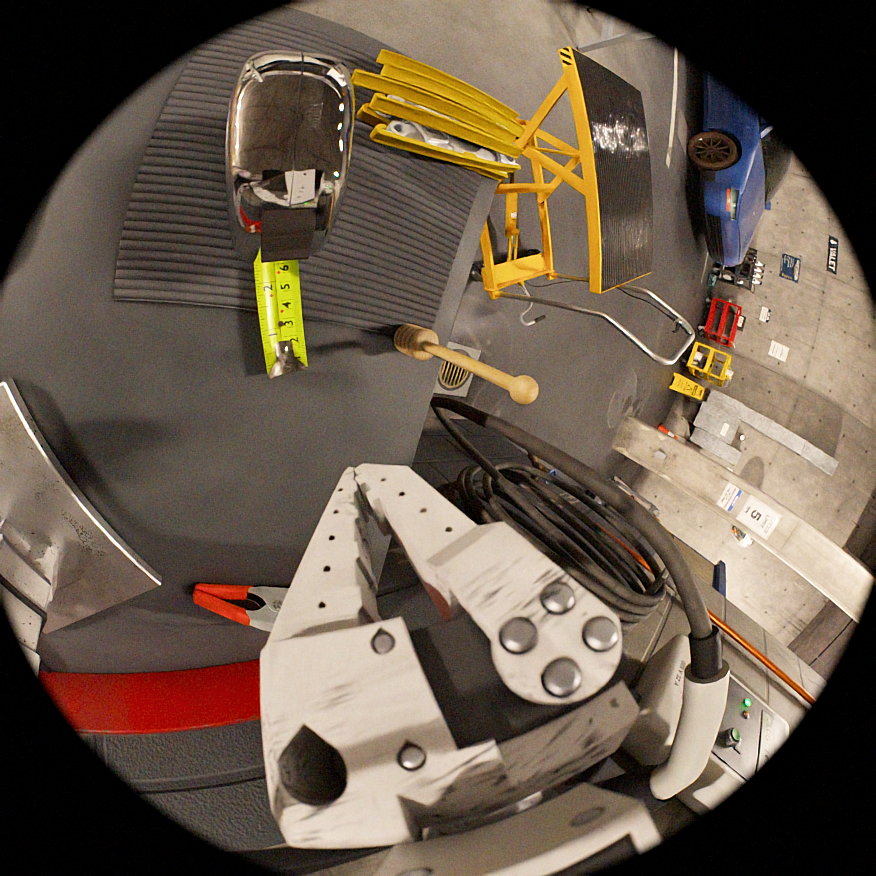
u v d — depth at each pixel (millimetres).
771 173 1880
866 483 1462
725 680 110
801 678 240
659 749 180
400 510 78
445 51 511
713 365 4124
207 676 212
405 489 86
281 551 217
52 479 80
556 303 876
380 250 152
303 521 217
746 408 3448
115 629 138
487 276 1069
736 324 3330
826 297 1870
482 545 55
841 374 1890
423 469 903
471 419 372
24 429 60
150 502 136
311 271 137
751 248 2724
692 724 112
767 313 3020
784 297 2645
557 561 426
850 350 1648
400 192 137
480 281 1109
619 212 584
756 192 1302
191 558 169
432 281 180
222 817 84
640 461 2993
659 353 3042
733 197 1415
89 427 96
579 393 2161
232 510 176
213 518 170
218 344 129
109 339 89
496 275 1098
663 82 923
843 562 902
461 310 1219
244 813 99
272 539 207
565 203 1203
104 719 93
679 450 2608
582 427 2482
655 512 5168
